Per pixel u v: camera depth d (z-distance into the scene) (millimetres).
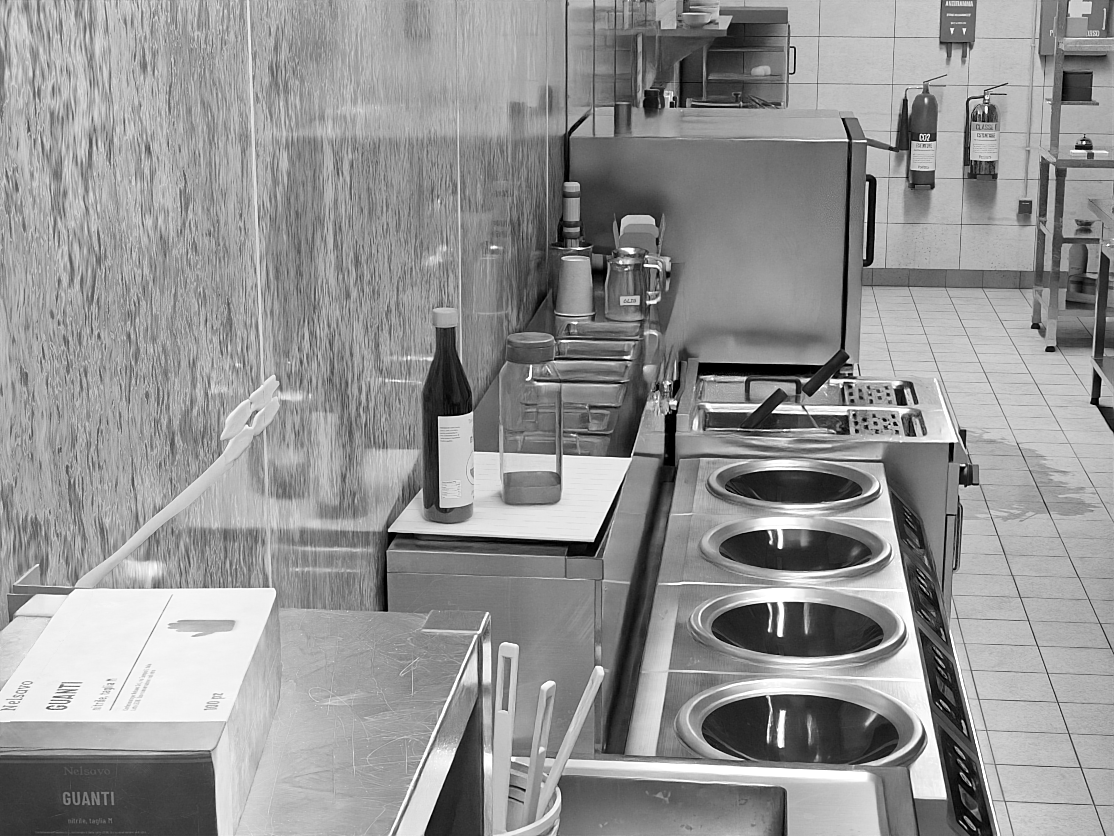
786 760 2768
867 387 4635
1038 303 9432
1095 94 10224
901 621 3115
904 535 3804
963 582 5809
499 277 3574
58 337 1357
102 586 1462
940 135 10367
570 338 3805
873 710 2803
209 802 881
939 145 10381
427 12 2763
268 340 1932
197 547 1707
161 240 1583
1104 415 7792
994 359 8805
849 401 4441
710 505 3789
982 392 8181
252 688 989
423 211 2775
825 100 10391
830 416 4381
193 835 885
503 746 2082
